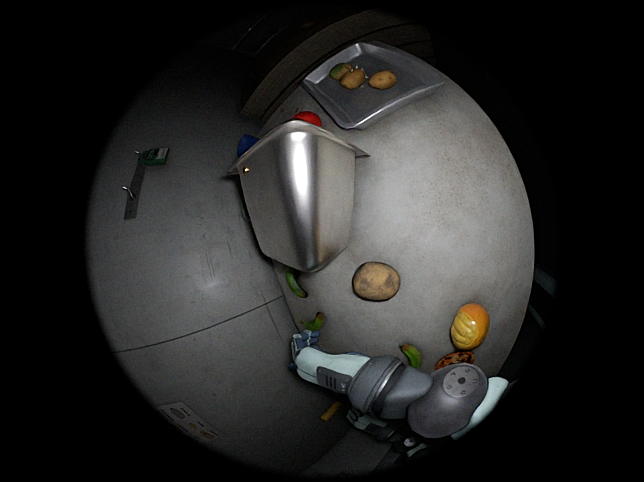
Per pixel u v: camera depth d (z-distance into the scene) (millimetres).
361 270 177
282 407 212
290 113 266
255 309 325
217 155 323
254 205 155
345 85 139
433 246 147
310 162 105
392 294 160
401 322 184
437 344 138
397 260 182
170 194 196
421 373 51
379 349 213
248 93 397
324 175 119
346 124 152
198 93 192
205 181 288
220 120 326
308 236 133
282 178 108
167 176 183
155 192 155
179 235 214
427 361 145
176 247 202
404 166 153
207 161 293
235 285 305
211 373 149
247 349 258
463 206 111
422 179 142
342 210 163
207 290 243
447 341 126
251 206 161
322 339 315
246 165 131
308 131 90
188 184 242
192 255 234
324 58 195
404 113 125
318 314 286
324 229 142
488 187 78
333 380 86
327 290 275
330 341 297
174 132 169
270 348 307
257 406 167
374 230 199
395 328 191
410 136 134
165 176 177
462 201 111
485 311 69
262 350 287
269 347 306
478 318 70
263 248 191
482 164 75
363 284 171
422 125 116
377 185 184
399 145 148
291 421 185
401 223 172
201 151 273
